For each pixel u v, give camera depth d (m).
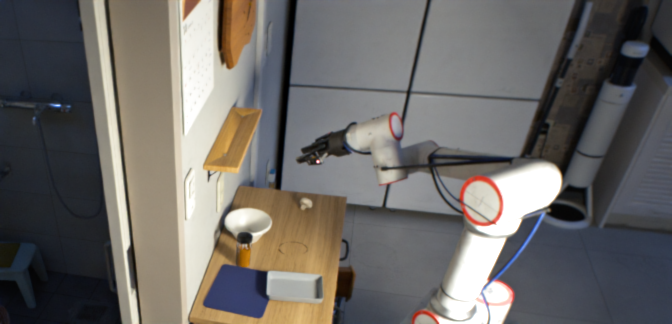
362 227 3.474
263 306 1.821
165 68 1.266
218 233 2.112
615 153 3.282
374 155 1.687
